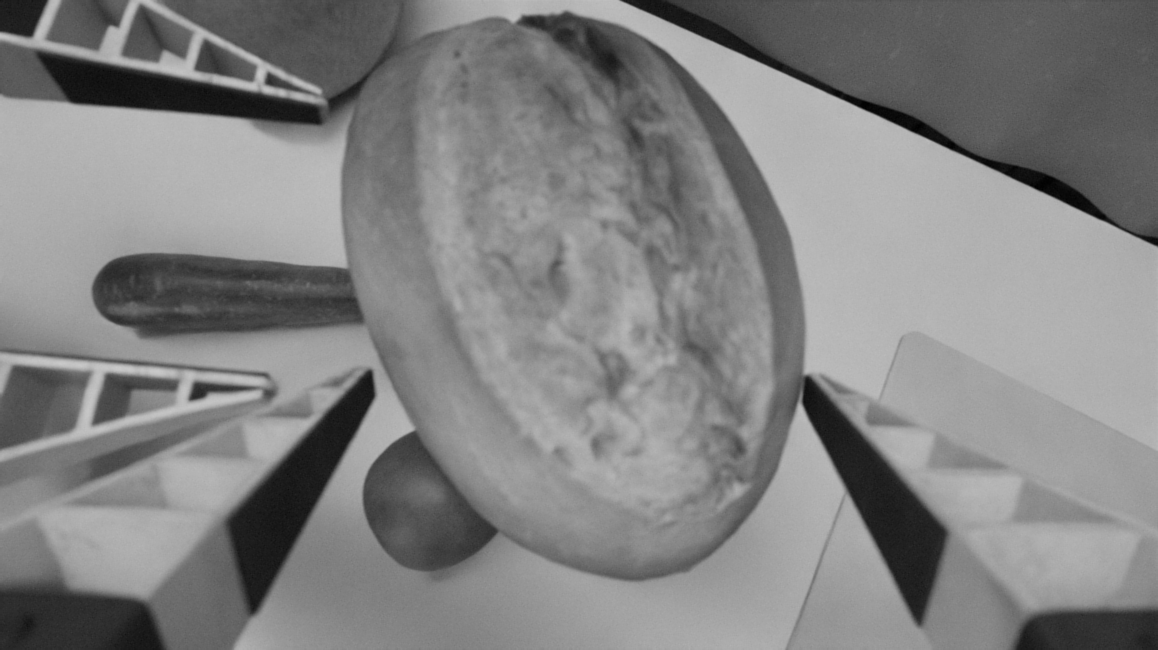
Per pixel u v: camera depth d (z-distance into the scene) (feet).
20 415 0.373
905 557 0.304
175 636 0.240
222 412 0.405
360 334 1.106
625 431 0.365
